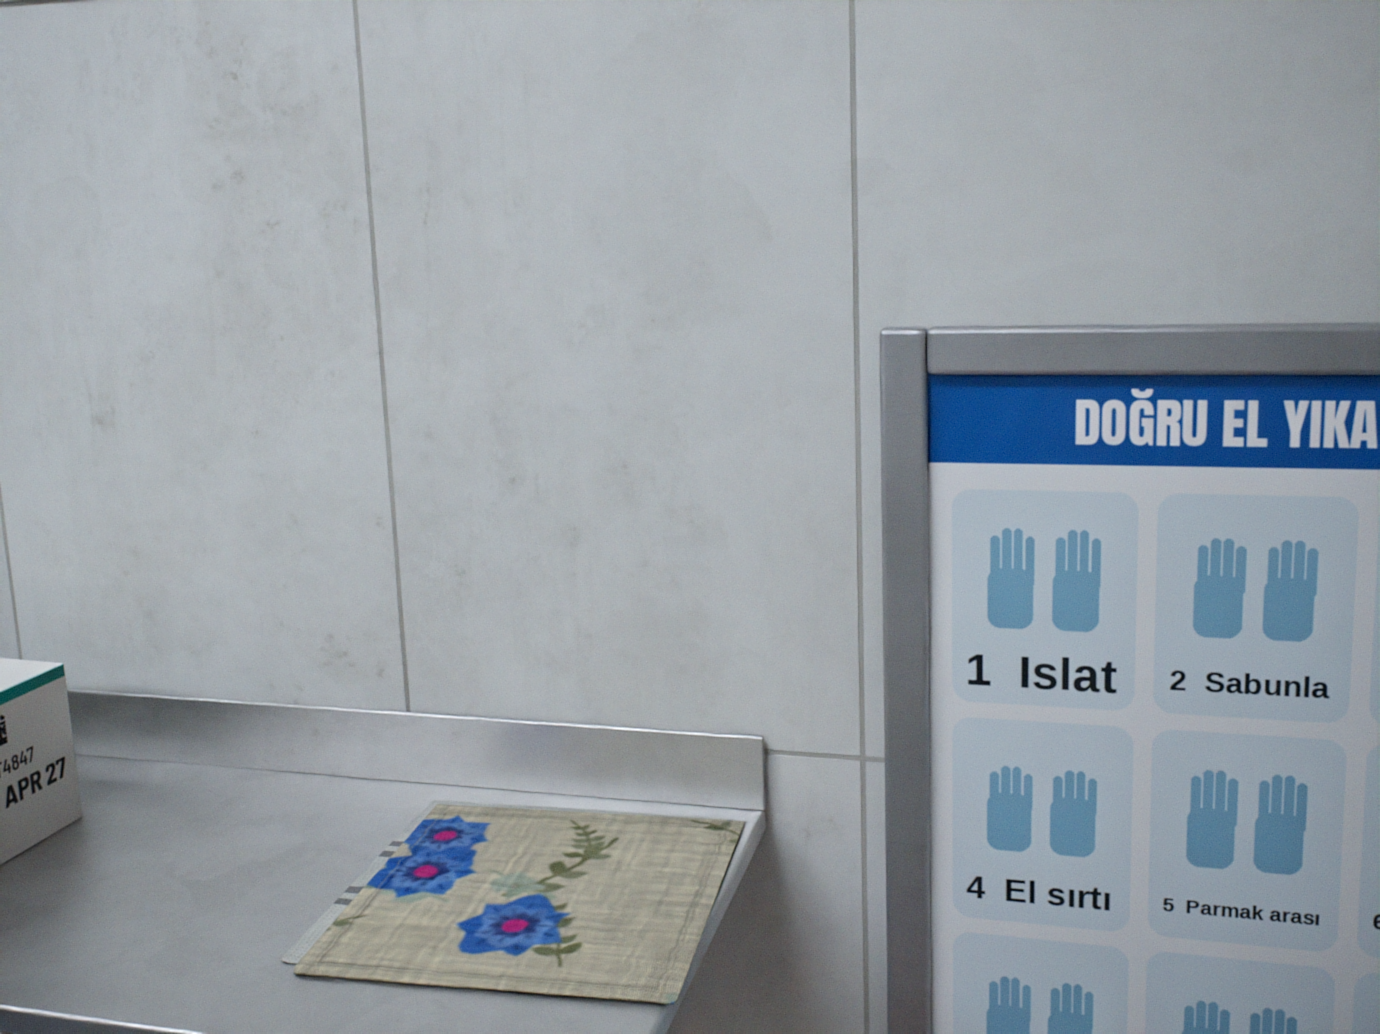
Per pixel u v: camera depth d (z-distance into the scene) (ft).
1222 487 2.107
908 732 2.284
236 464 2.561
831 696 2.348
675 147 2.247
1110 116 2.072
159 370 2.567
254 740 2.638
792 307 2.245
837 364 2.243
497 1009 1.842
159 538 2.633
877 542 2.280
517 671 2.491
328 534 2.538
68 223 2.559
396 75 2.345
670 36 2.216
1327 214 2.021
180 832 2.395
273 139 2.424
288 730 2.614
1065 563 2.188
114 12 2.458
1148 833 2.232
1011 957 2.329
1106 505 2.155
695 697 2.412
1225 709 2.165
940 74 2.122
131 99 2.481
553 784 2.492
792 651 2.351
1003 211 2.135
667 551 2.376
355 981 1.920
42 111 2.531
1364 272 2.022
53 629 2.734
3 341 2.642
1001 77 2.101
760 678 2.375
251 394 2.527
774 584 2.338
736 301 2.267
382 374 2.453
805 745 2.376
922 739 2.280
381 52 2.345
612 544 2.399
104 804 2.519
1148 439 2.122
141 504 2.629
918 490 2.208
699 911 2.059
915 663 2.260
